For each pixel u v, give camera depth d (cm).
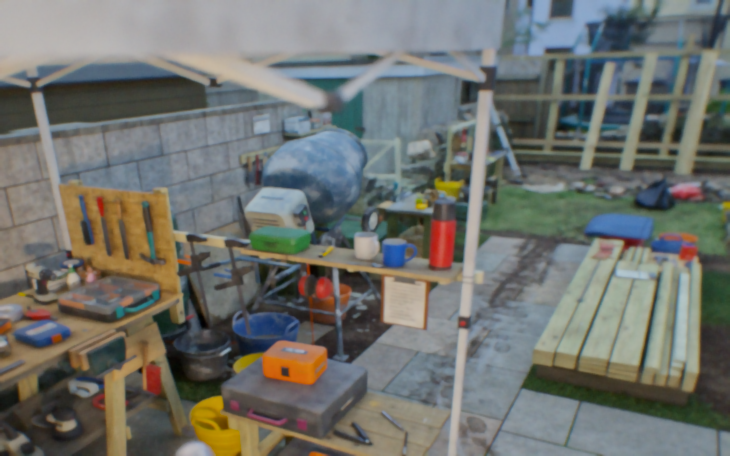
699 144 938.0
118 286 274.5
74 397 292.3
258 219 349.8
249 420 246.6
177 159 402.5
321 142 363.4
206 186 432.9
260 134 475.8
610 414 315.3
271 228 243.0
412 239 496.0
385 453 222.3
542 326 418.5
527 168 982.1
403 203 499.5
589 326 365.2
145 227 269.3
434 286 495.8
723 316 423.9
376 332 418.2
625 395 332.1
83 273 293.4
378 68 118.2
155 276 283.6
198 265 268.5
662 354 327.0
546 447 291.0
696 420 307.9
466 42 152.0
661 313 368.8
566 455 284.8
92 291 272.2
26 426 270.0
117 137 356.0
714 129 921.1
